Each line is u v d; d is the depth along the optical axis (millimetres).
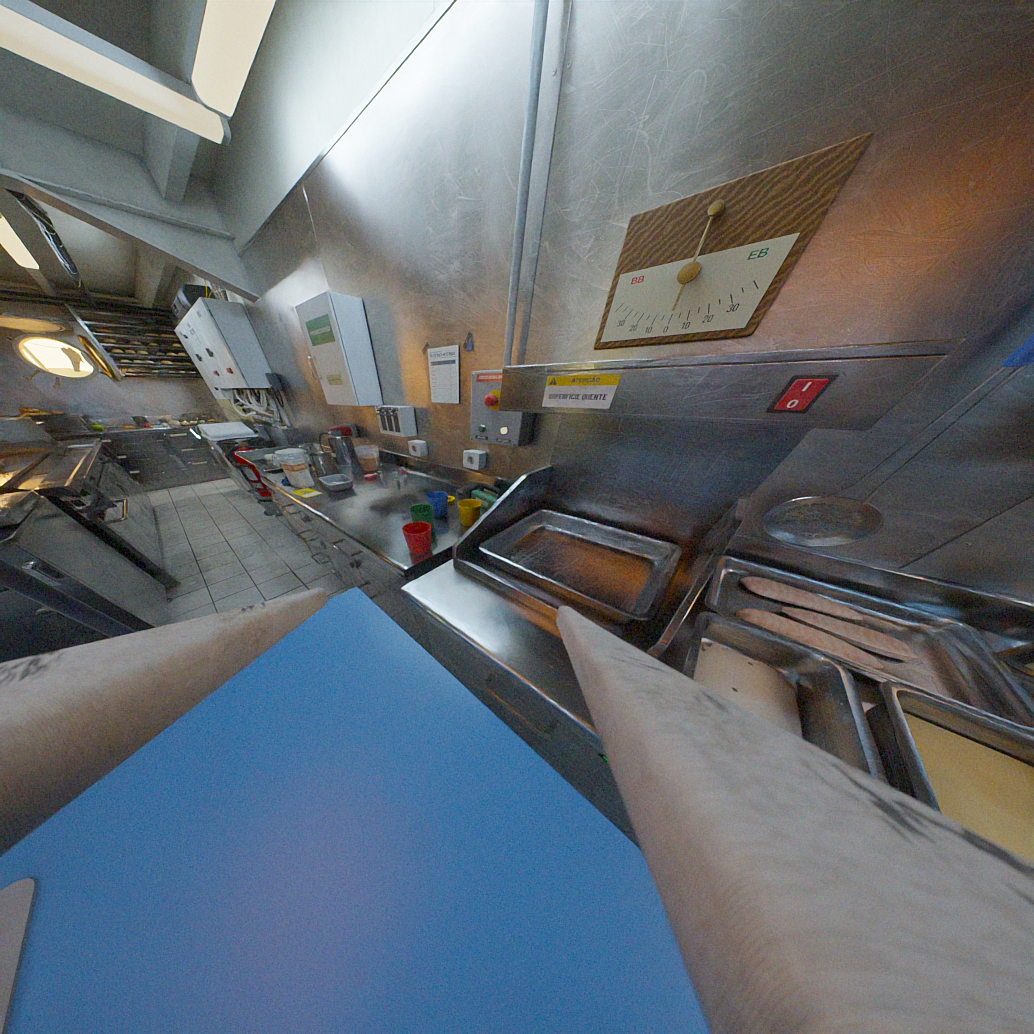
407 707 400
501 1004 207
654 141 421
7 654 894
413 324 903
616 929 235
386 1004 207
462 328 796
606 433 592
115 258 1942
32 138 948
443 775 329
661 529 624
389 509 940
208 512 2685
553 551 674
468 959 223
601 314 572
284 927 237
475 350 807
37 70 800
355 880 259
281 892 253
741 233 405
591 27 405
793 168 355
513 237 601
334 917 241
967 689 370
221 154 1080
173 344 2896
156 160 1039
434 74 545
